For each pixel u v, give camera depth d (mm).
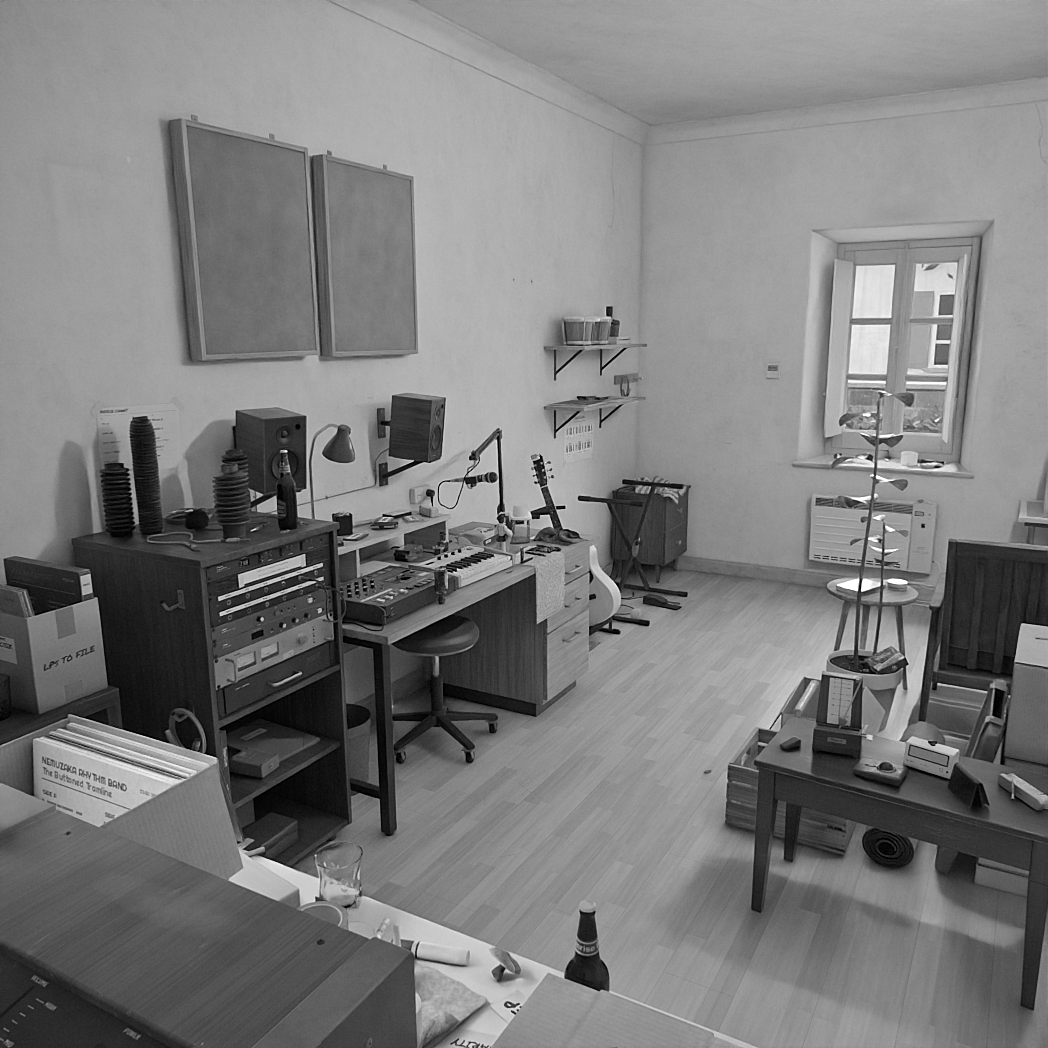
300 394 3410
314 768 3051
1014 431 5221
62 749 1379
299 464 3059
